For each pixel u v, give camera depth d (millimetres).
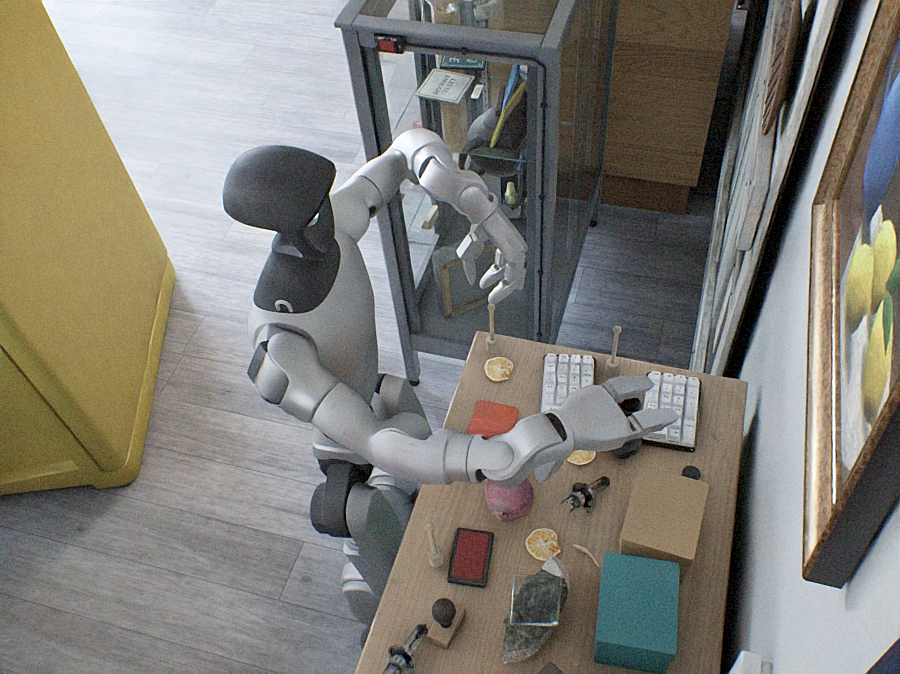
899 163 663
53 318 1916
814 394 755
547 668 982
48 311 1897
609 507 1205
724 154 2696
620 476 1235
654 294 2588
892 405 496
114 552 2158
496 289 1318
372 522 1415
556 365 1338
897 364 563
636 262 2675
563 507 1209
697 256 2676
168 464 2311
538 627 1048
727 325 1598
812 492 686
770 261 1525
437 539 1190
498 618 1115
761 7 2771
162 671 1965
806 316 1040
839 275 810
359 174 1285
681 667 1064
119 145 3199
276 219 1005
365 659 1092
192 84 3420
